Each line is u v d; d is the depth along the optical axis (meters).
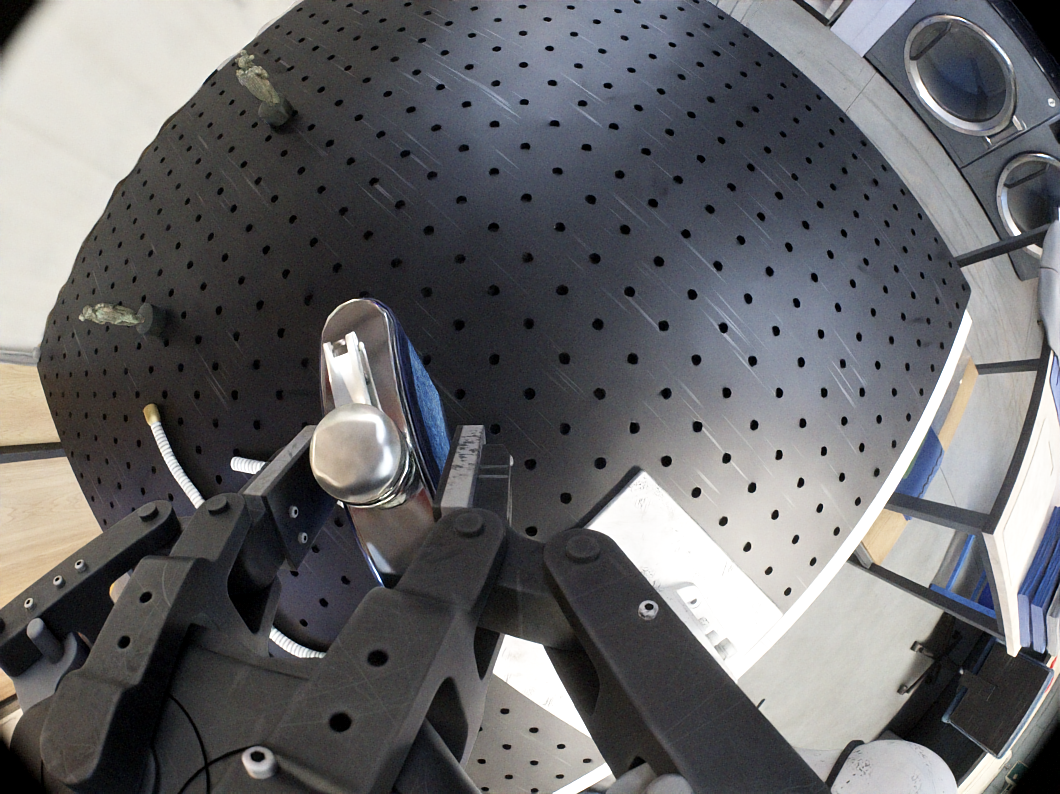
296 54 0.441
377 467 0.083
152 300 0.434
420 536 0.092
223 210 0.435
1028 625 0.312
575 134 0.432
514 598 0.061
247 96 0.440
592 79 0.434
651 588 0.053
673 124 0.432
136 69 0.304
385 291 0.430
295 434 0.427
